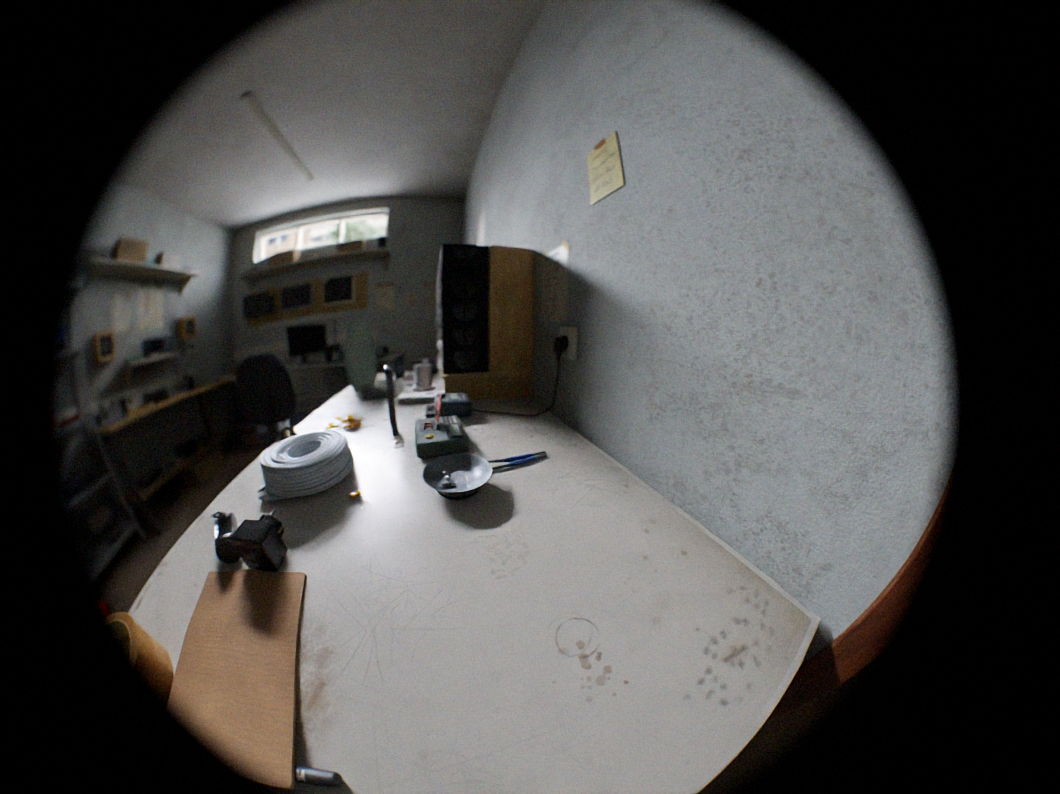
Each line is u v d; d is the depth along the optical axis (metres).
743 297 0.180
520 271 0.712
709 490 0.244
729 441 0.220
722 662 0.072
